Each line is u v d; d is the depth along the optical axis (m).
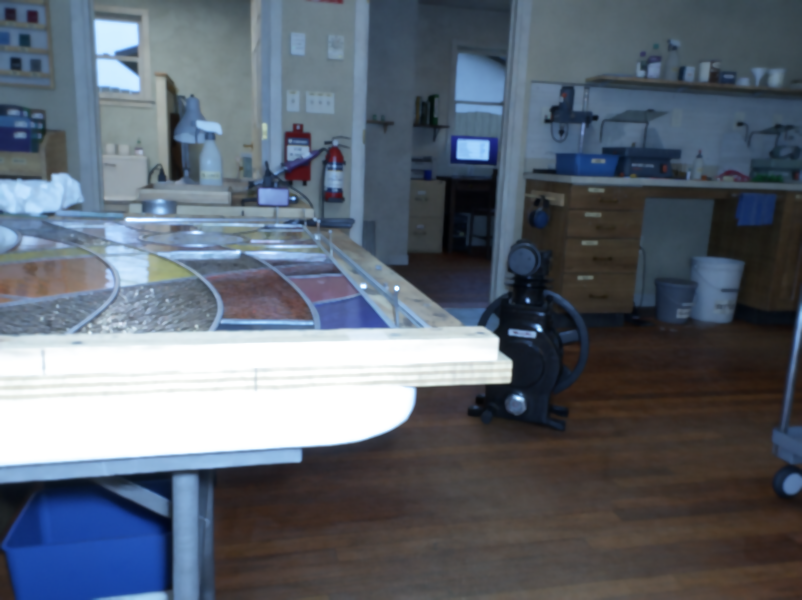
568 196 3.682
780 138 4.421
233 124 6.696
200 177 2.252
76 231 1.188
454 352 0.536
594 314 3.935
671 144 4.422
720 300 4.182
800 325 1.884
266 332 0.529
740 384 3.013
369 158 5.711
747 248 4.273
